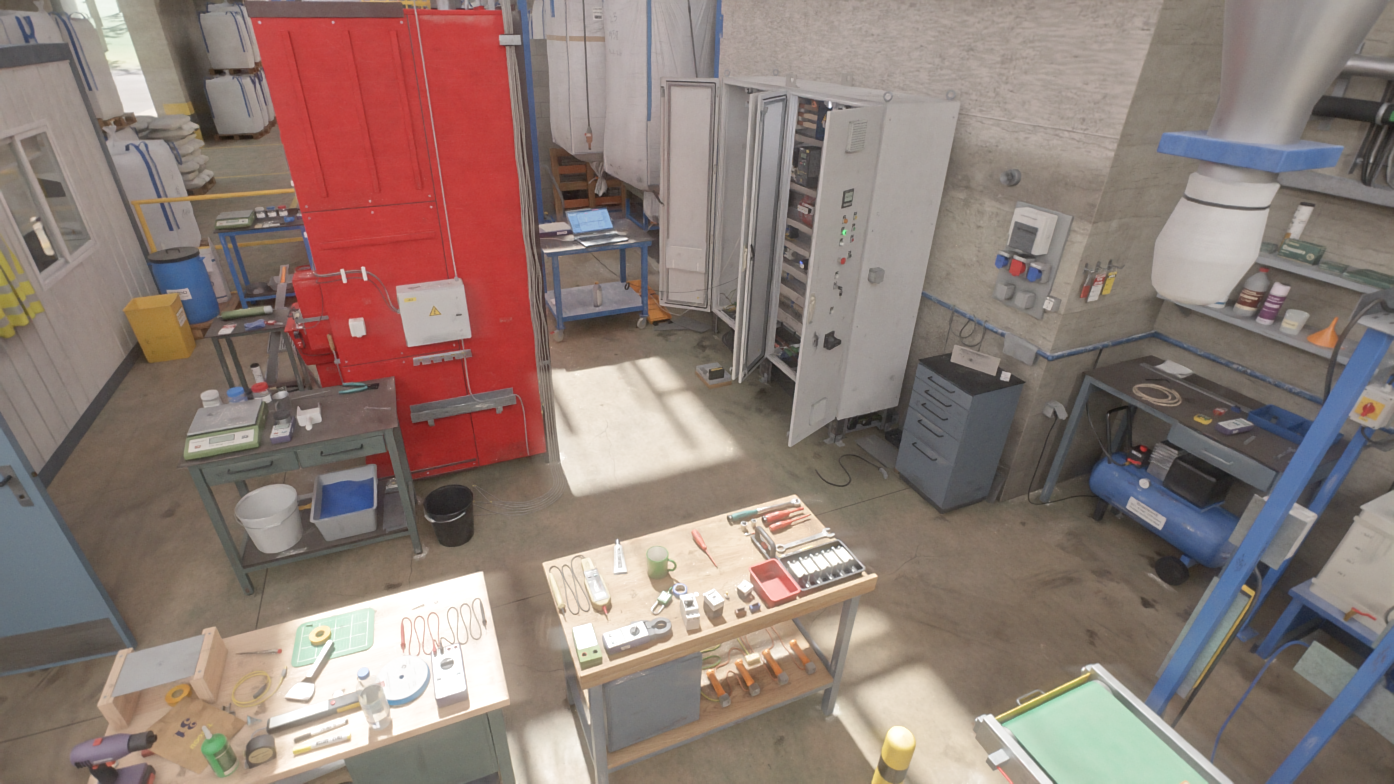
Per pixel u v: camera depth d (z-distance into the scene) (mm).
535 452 4183
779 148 4327
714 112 5139
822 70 4786
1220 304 3180
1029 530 3705
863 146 3374
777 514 2577
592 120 7296
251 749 1637
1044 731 1807
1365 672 1543
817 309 3696
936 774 2479
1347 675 1612
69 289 4642
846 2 4407
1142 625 3107
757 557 2414
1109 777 1693
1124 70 2814
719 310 5919
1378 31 2589
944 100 3592
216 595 3232
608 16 6492
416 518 3766
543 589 3303
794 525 2570
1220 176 937
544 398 3956
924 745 2582
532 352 3849
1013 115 3369
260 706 1814
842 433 4472
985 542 3619
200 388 5080
